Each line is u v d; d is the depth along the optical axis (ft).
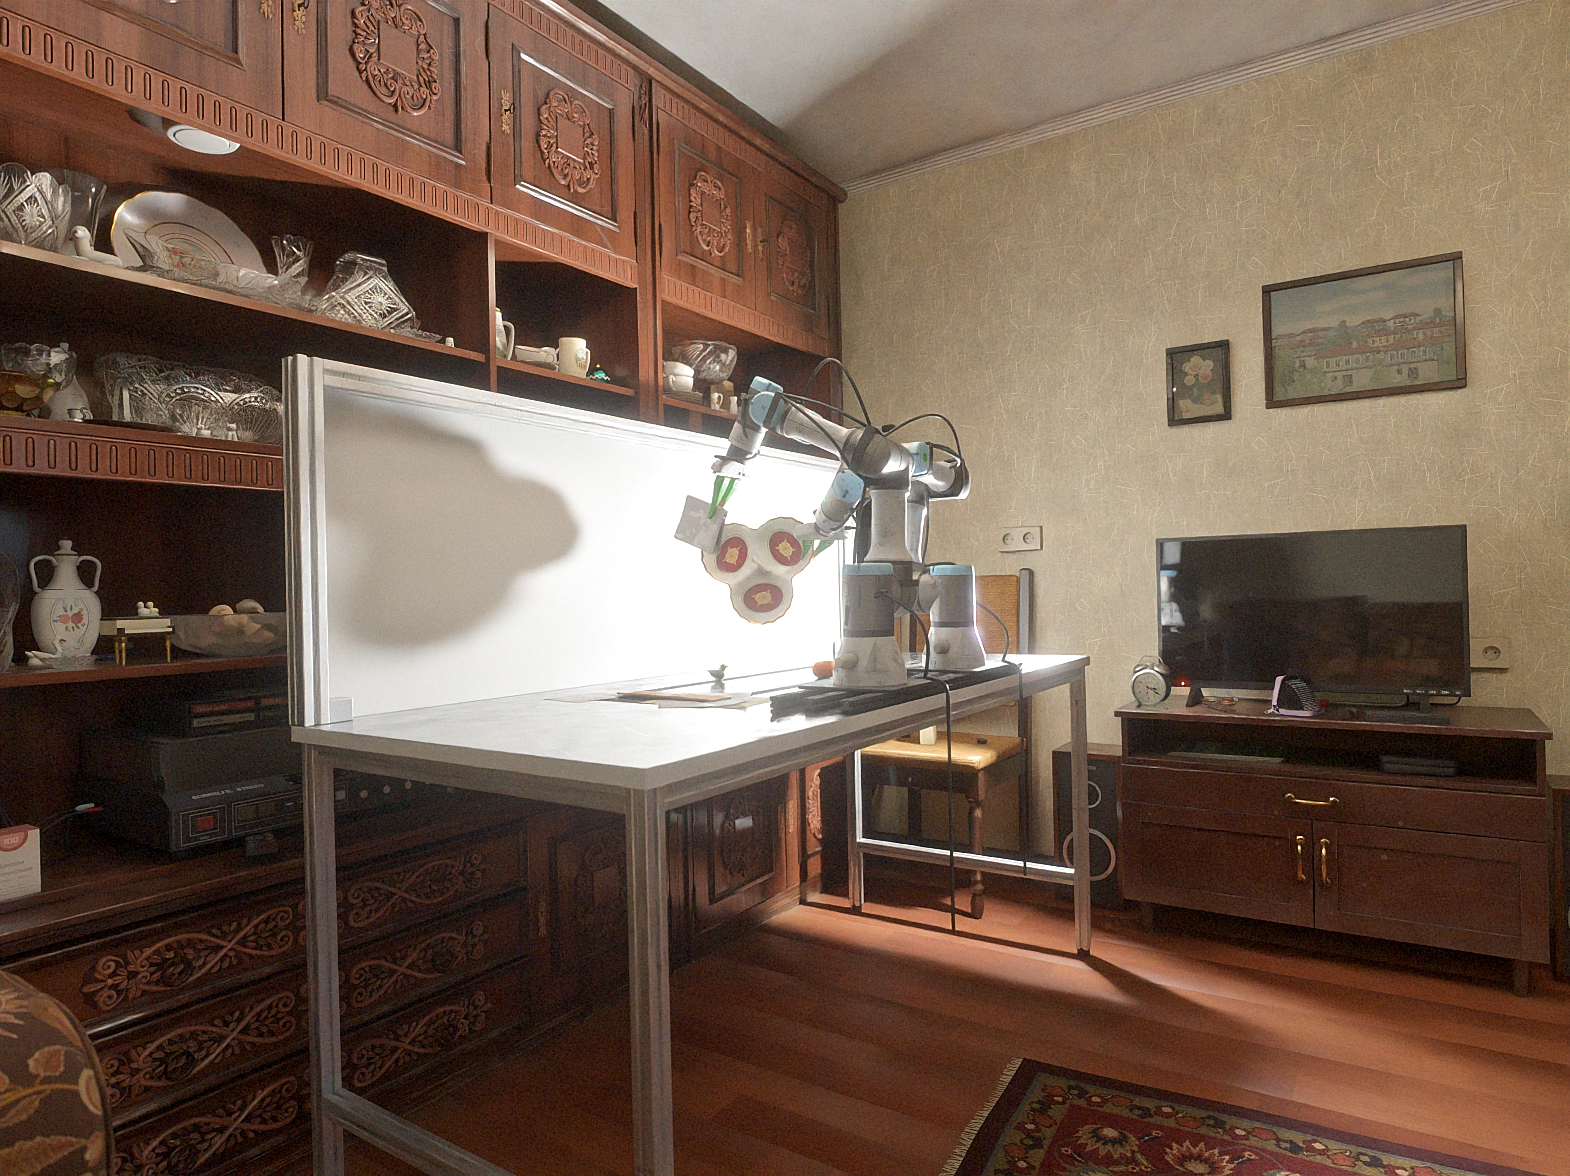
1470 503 7.967
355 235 6.949
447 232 6.808
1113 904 8.911
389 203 6.509
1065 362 9.914
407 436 5.210
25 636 5.216
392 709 5.096
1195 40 8.444
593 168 7.392
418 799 6.070
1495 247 7.849
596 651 6.390
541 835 6.557
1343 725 7.278
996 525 10.361
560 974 6.653
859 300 11.305
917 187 10.860
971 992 7.204
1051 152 9.975
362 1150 5.291
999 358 10.323
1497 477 7.860
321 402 4.662
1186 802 7.992
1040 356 10.065
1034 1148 5.131
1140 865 8.208
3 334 5.158
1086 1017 6.736
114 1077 4.333
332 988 4.629
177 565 5.886
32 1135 2.063
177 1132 4.542
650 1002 3.340
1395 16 8.114
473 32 6.470
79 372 5.461
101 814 5.170
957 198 10.583
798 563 6.664
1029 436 10.142
